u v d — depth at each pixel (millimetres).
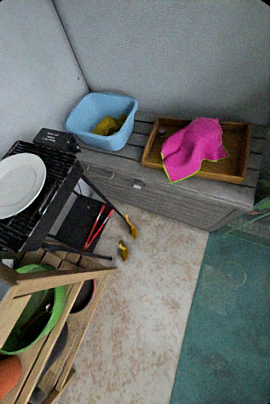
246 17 504
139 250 1110
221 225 870
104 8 619
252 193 593
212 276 965
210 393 789
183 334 890
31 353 560
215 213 762
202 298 932
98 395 864
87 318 864
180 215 995
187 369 834
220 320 882
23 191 479
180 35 599
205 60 633
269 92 649
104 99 808
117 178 850
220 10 513
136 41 666
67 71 807
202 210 790
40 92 716
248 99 695
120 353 911
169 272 1021
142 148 774
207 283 956
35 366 544
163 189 756
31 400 754
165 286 994
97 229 900
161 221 1161
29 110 695
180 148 651
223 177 606
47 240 991
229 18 520
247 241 1004
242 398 763
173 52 649
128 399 837
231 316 880
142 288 1014
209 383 802
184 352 859
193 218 950
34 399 765
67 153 520
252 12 490
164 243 1097
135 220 1201
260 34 525
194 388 805
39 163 495
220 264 982
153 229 1149
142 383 849
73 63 825
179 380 825
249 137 618
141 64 733
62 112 847
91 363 919
